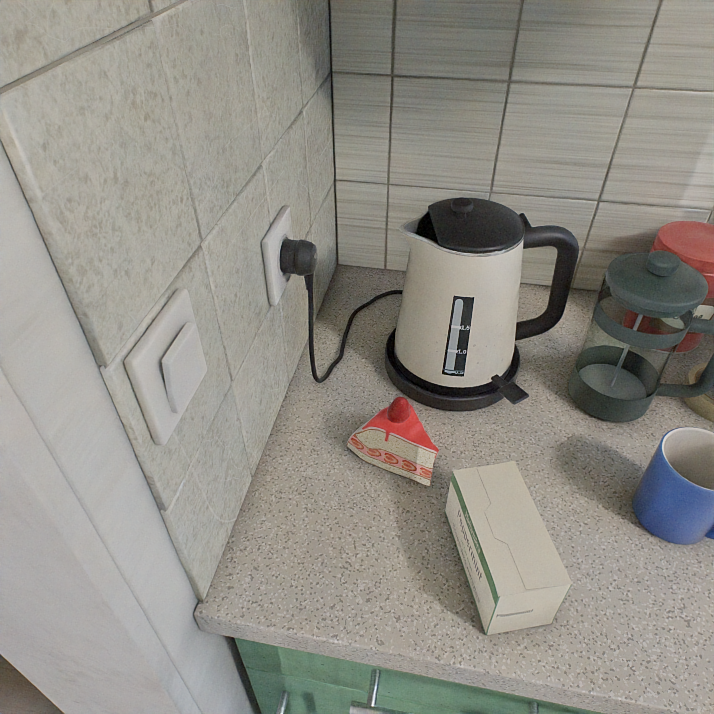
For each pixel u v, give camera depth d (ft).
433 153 2.642
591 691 1.575
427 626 1.703
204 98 1.338
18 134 0.799
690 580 1.811
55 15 0.842
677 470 1.997
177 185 1.261
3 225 0.826
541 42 2.268
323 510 1.998
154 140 1.146
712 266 2.295
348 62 2.450
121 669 1.535
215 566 1.812
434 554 1.875
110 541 1.220
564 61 2.297
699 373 2.426
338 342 2.673
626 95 2.337
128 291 1.119
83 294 0.983
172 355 1.208
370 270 3.124
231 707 2.284
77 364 1.032
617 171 2.543
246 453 2.004
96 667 1.565
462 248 1.949
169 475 1.401
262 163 1.797
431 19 2.286
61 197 0.899
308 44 2.106
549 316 2.378
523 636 1.682
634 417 2.271
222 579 1.813
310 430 2.271
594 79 2.320
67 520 1.051
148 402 1.196
